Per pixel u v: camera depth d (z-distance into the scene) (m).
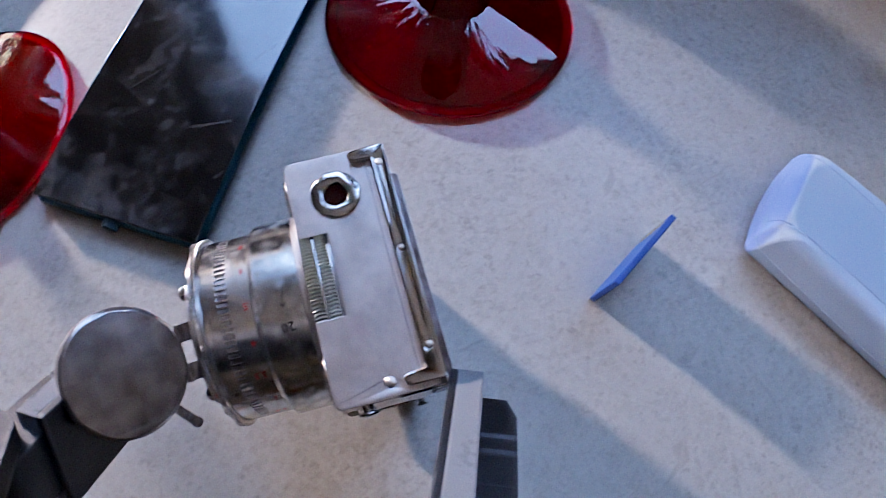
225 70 0.191
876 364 0.175
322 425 0.163
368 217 0.111
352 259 0.108
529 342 0.175
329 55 0.206
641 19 0.224
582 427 0.168
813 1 0.242
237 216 0.182
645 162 0.200
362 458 0.160
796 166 0.185
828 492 0.164
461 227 0.187
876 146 0.215
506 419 0.098
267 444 0.159
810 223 0.172
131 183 0.174
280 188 0.187
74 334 0.088
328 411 0.164
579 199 0.193
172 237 0.170
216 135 0.182
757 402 0.174
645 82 0.213
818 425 0.172
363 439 0.162
